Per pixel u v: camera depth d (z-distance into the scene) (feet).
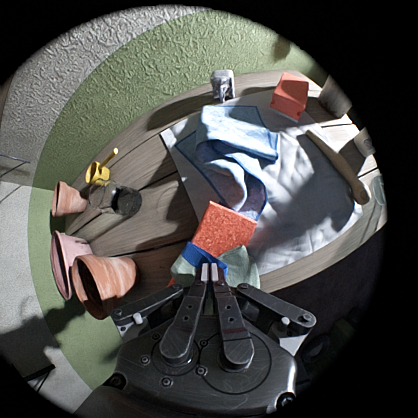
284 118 0.388
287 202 0.430
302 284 1.882
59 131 0.694
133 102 0.763
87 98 0.545
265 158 0.474
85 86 0.433
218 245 0.449
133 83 0.571
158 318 0.224
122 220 0.894
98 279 0.445
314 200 0.349
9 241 0.682
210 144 0.585
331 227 0.286
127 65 0.394
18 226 0.847
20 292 0.619
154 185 0.781
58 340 0.727
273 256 0.453
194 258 0.476
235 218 0.426
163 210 0.741
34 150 0.677
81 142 0.972
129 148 0.926
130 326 0.177
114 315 0.183
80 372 0.611
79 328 1.118
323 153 0.284
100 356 1.073
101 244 1.014
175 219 0.703
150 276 0.759
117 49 0.239
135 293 0.813
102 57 0.261
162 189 0.752
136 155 0.879
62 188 0.859
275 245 0.453
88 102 0.586
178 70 0.514
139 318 0.184
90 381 0.592
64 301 1.150
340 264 1.205
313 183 0.347
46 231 1.266
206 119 0.571
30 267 0.884
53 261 1.021
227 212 0.440
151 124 0.841
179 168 0.700
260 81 0.410
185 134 0.693
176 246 0.690
